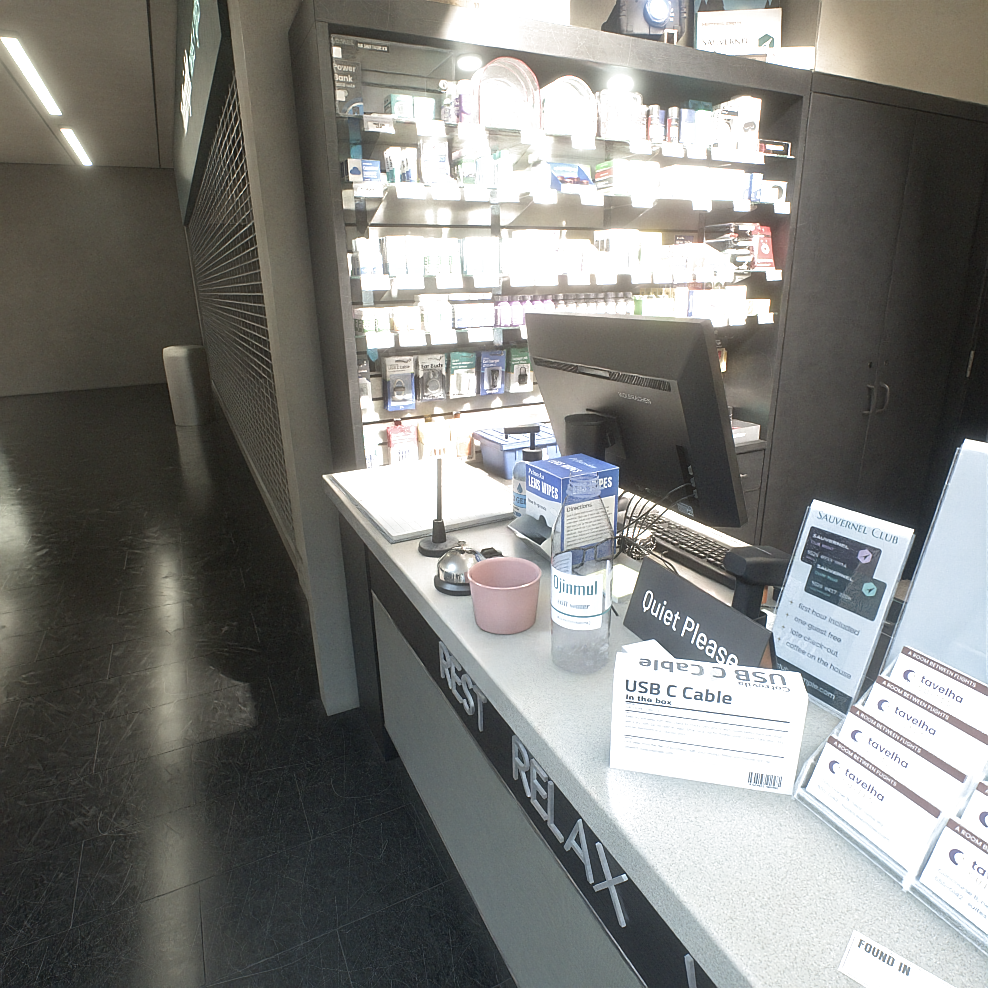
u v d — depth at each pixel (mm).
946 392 2979
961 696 475
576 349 1219
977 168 2646
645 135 1963
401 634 1664
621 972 869
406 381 2044
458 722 1351
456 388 2130
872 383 2721
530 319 1366
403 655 1690
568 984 1044
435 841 1811
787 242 2285
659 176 2007
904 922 411
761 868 454
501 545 1034
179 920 1590
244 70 1718
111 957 1500
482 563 816
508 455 2054
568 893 985
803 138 2181
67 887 1682
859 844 471
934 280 2720
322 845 1805
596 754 571
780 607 676
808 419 2597
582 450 1192
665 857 466
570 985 1038
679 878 449
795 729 499
